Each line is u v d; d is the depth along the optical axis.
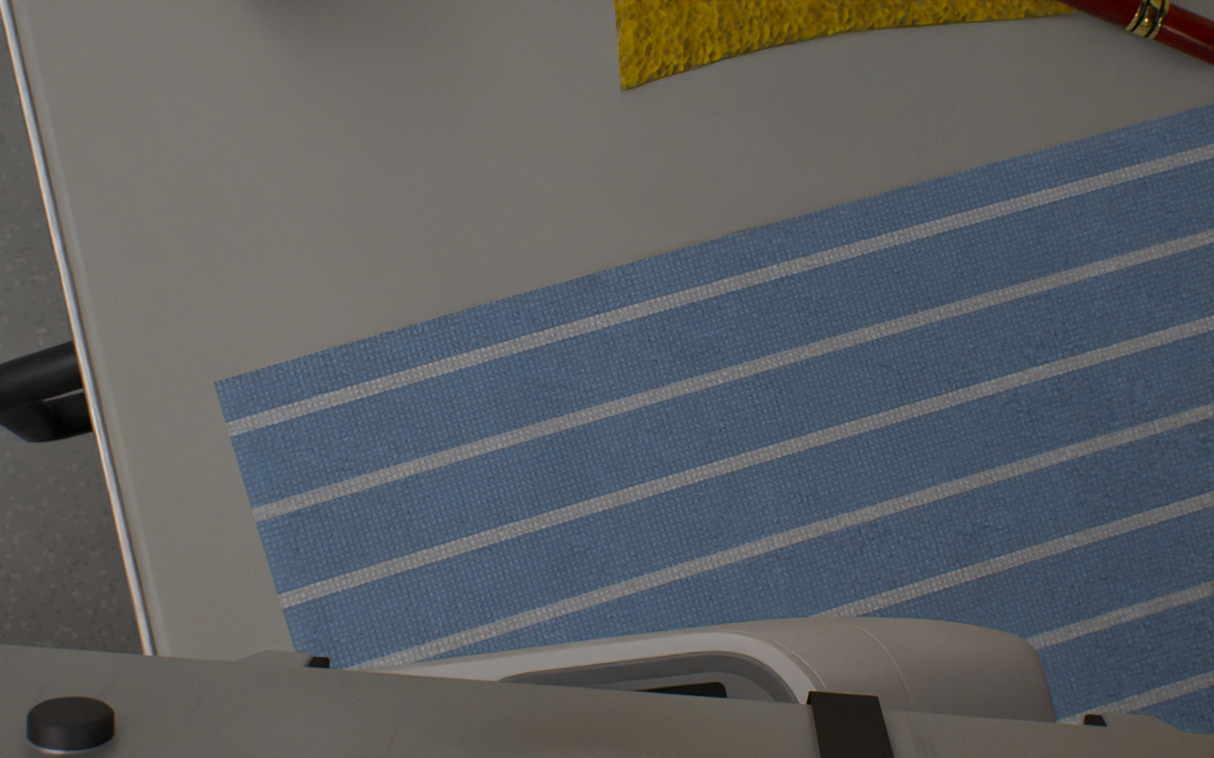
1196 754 0.160
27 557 1.416
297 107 0.539
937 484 0.549
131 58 0.534
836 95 0.560
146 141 0.532
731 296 0.547
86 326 0.526
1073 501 0.554
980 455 0.552
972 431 0.553
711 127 0.554
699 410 0.543
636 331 0.543
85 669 0.162
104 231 0.528
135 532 0.521
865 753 0.153
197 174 0.533
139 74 0.534
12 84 1.453
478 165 0.544
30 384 0.821
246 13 0.540
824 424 0.547
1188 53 0.568
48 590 1.415
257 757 0.148
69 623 1.414
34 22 0.532
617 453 0.538
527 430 0.536
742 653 0.207
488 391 0.535
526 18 0.550
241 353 0.529
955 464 0.551
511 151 0.545
